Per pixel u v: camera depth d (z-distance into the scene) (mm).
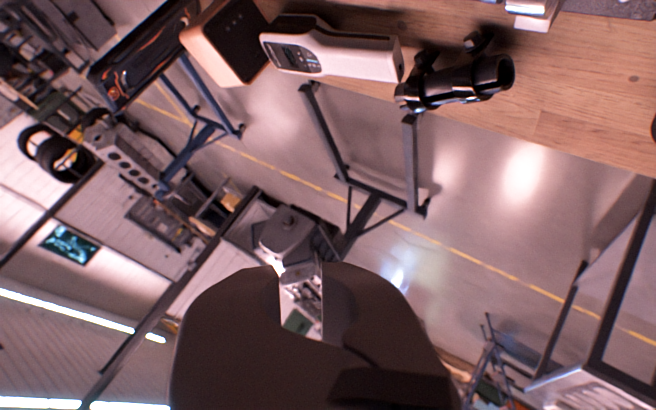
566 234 2056
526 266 2628
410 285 4880
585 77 343
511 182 1965
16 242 5799
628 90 330
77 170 6208
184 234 8435
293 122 2891
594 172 1586
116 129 2829
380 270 5142
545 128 417
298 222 1924
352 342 96
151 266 8075
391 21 418
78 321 10076
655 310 1845
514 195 2041
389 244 3992
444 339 6565
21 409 5505
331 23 475
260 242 1923
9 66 4673
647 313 1907
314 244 1979
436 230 3010
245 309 113
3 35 3980
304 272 1846
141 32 526
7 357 6474
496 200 2180
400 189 2782
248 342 96
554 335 2014
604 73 330
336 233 2198
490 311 3884
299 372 85
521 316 3485
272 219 1976
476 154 1944
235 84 550
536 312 3201
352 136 2543
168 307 4703
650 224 1404
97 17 3185
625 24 290
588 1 278
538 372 1948
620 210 1678
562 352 3642
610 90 339
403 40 431
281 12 513
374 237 4092
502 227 2387
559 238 2125
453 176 2236
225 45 507
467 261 3161
